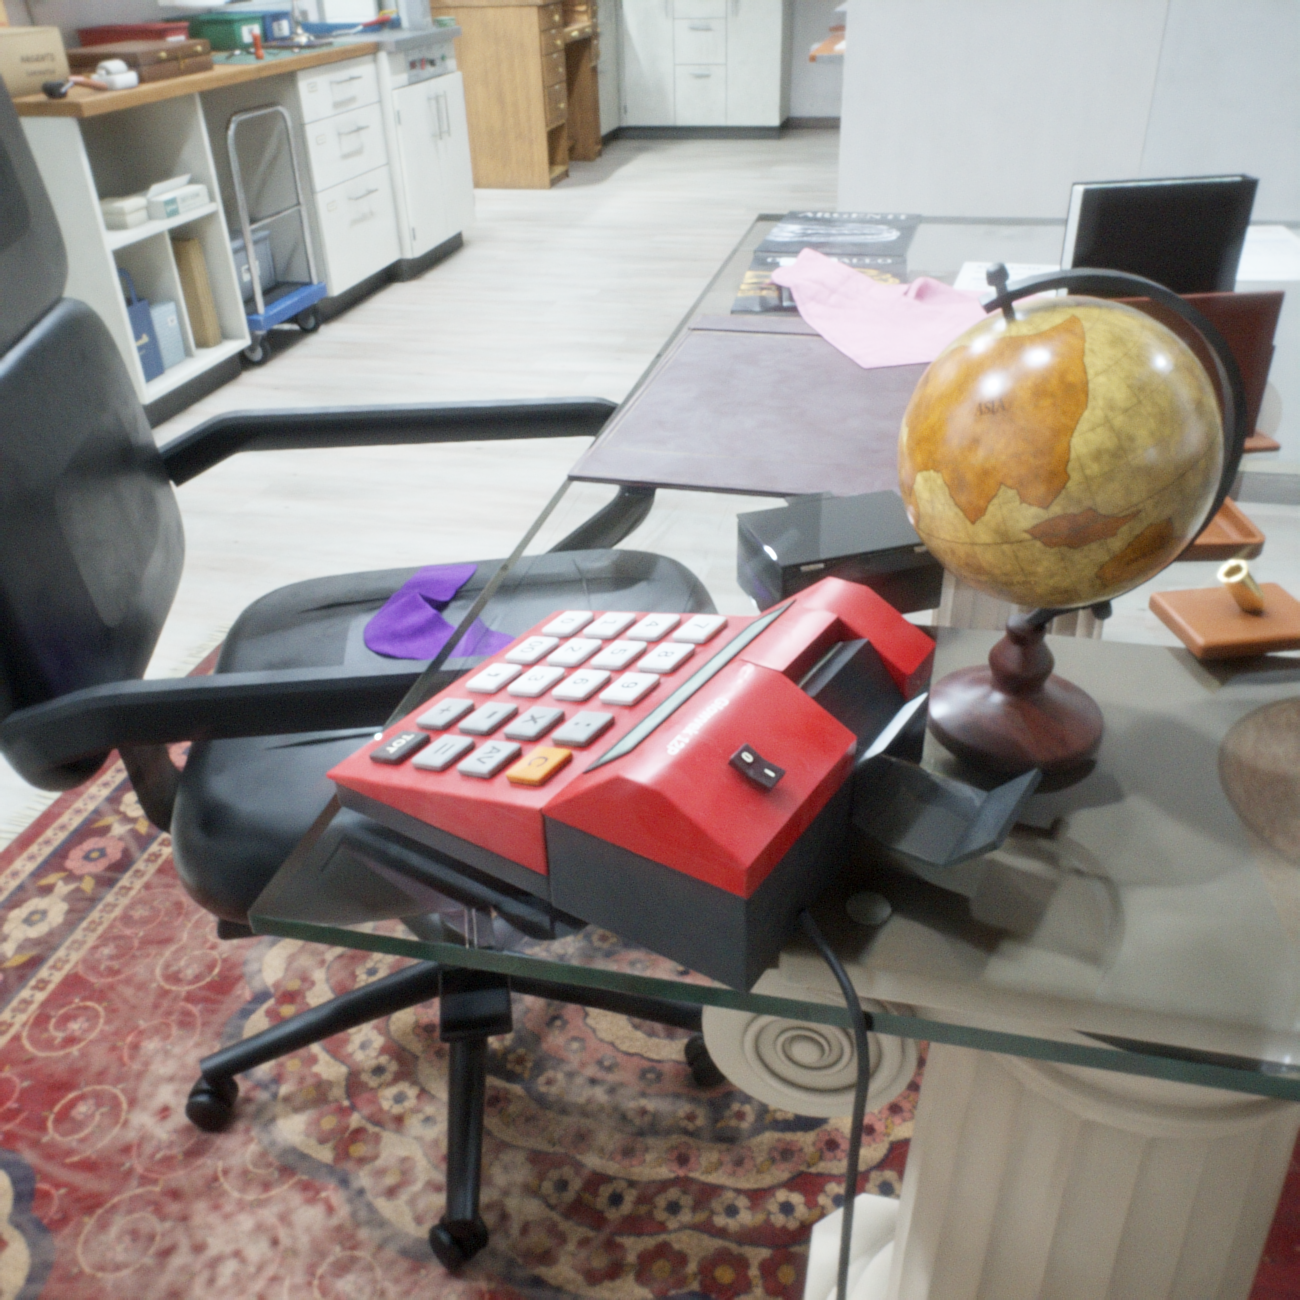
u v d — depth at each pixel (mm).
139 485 1146
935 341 1300
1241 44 2281
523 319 4179
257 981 1544
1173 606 776
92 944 1611
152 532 1156
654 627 689
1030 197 2500
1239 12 2256
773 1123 1338
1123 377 530
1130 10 2294
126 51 3080
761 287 1518
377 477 2992
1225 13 2262
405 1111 1366
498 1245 1224
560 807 528
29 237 1015
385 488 2931
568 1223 1242
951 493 564
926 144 2493
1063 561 553
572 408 1361
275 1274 1205
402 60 4362
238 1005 1510
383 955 1576
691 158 6980
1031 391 536
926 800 601
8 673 864
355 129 4087
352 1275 1202
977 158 2485
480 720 629
